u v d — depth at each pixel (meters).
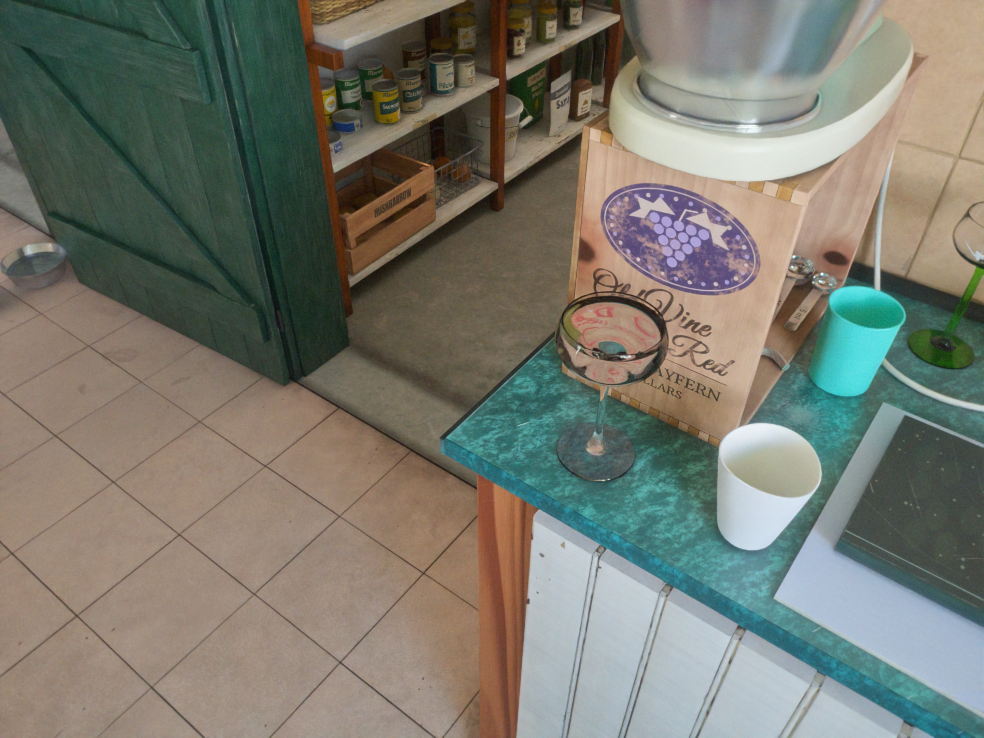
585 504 0.737
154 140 1.826
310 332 2.137
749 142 0.581
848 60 0.701
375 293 2.501
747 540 0.678
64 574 1.719
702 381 0.757
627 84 0.659
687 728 0.845
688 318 0.726
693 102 0.593
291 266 1.974
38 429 2.049
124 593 1.683
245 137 1.710
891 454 0.758
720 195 0.638
